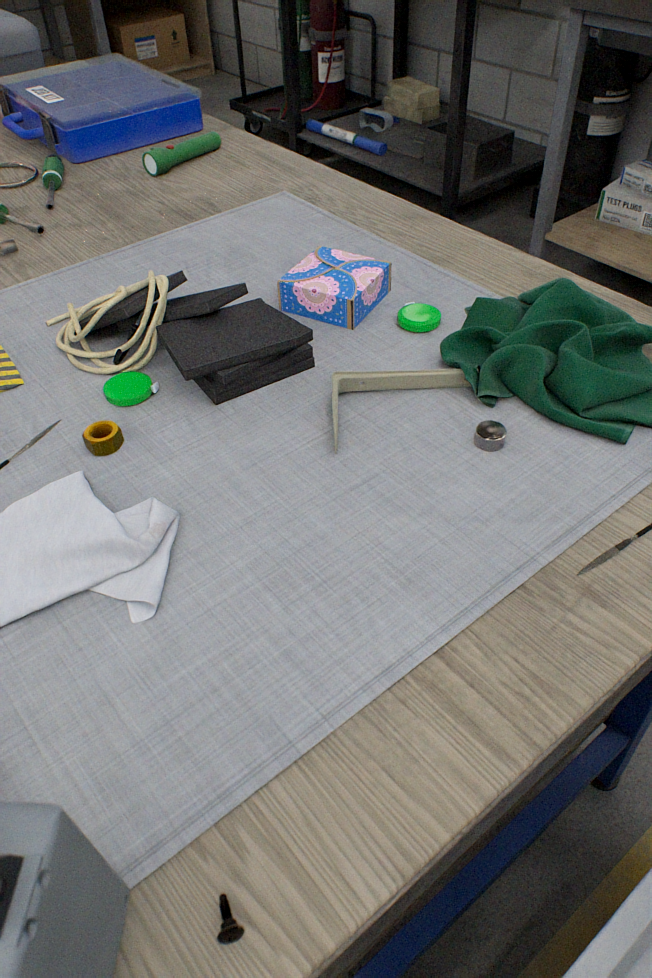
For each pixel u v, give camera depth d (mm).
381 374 746
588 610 559
